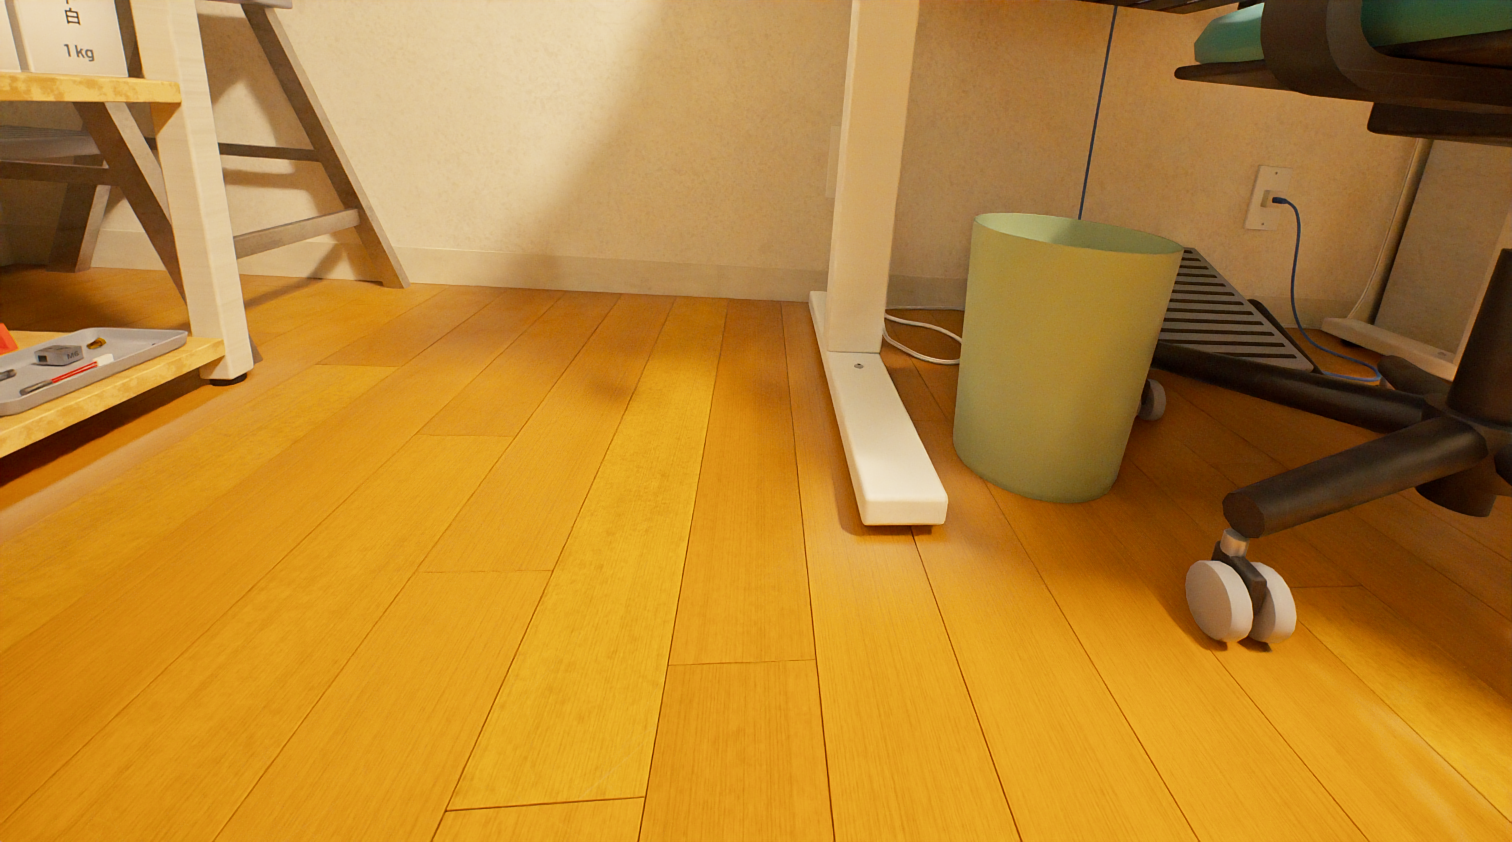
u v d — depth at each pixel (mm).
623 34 938
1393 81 386
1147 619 433
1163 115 1086
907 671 374
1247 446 705
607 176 989
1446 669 415
